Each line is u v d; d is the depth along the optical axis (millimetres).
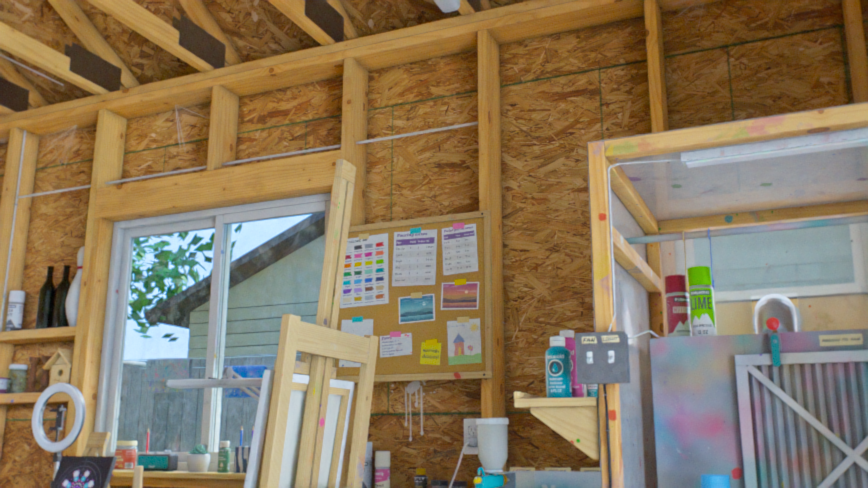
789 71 2734
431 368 2860
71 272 3872
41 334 3671
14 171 4008
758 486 2045
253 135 3603
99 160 3757
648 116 2897
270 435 1888
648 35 2812
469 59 3242
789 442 2031
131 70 4014
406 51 3255
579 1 2945
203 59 3569
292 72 3440
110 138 3829
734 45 2827
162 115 3850
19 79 4159
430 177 3200
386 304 2985
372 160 3325
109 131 3828
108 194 3687
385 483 2906
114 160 3840
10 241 3947
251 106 3643
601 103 2979
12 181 3993
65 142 4078
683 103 2857
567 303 2872
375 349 2314
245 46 3760
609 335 1759
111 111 3846
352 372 2982
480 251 2880
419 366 2880
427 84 3296
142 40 3848
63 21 3847
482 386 2785
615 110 2952
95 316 3601
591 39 3049
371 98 3392
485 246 2869
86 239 3682
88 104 3866
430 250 2958
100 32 3858
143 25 3249
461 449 2915
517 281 2964
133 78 4035
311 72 3440
